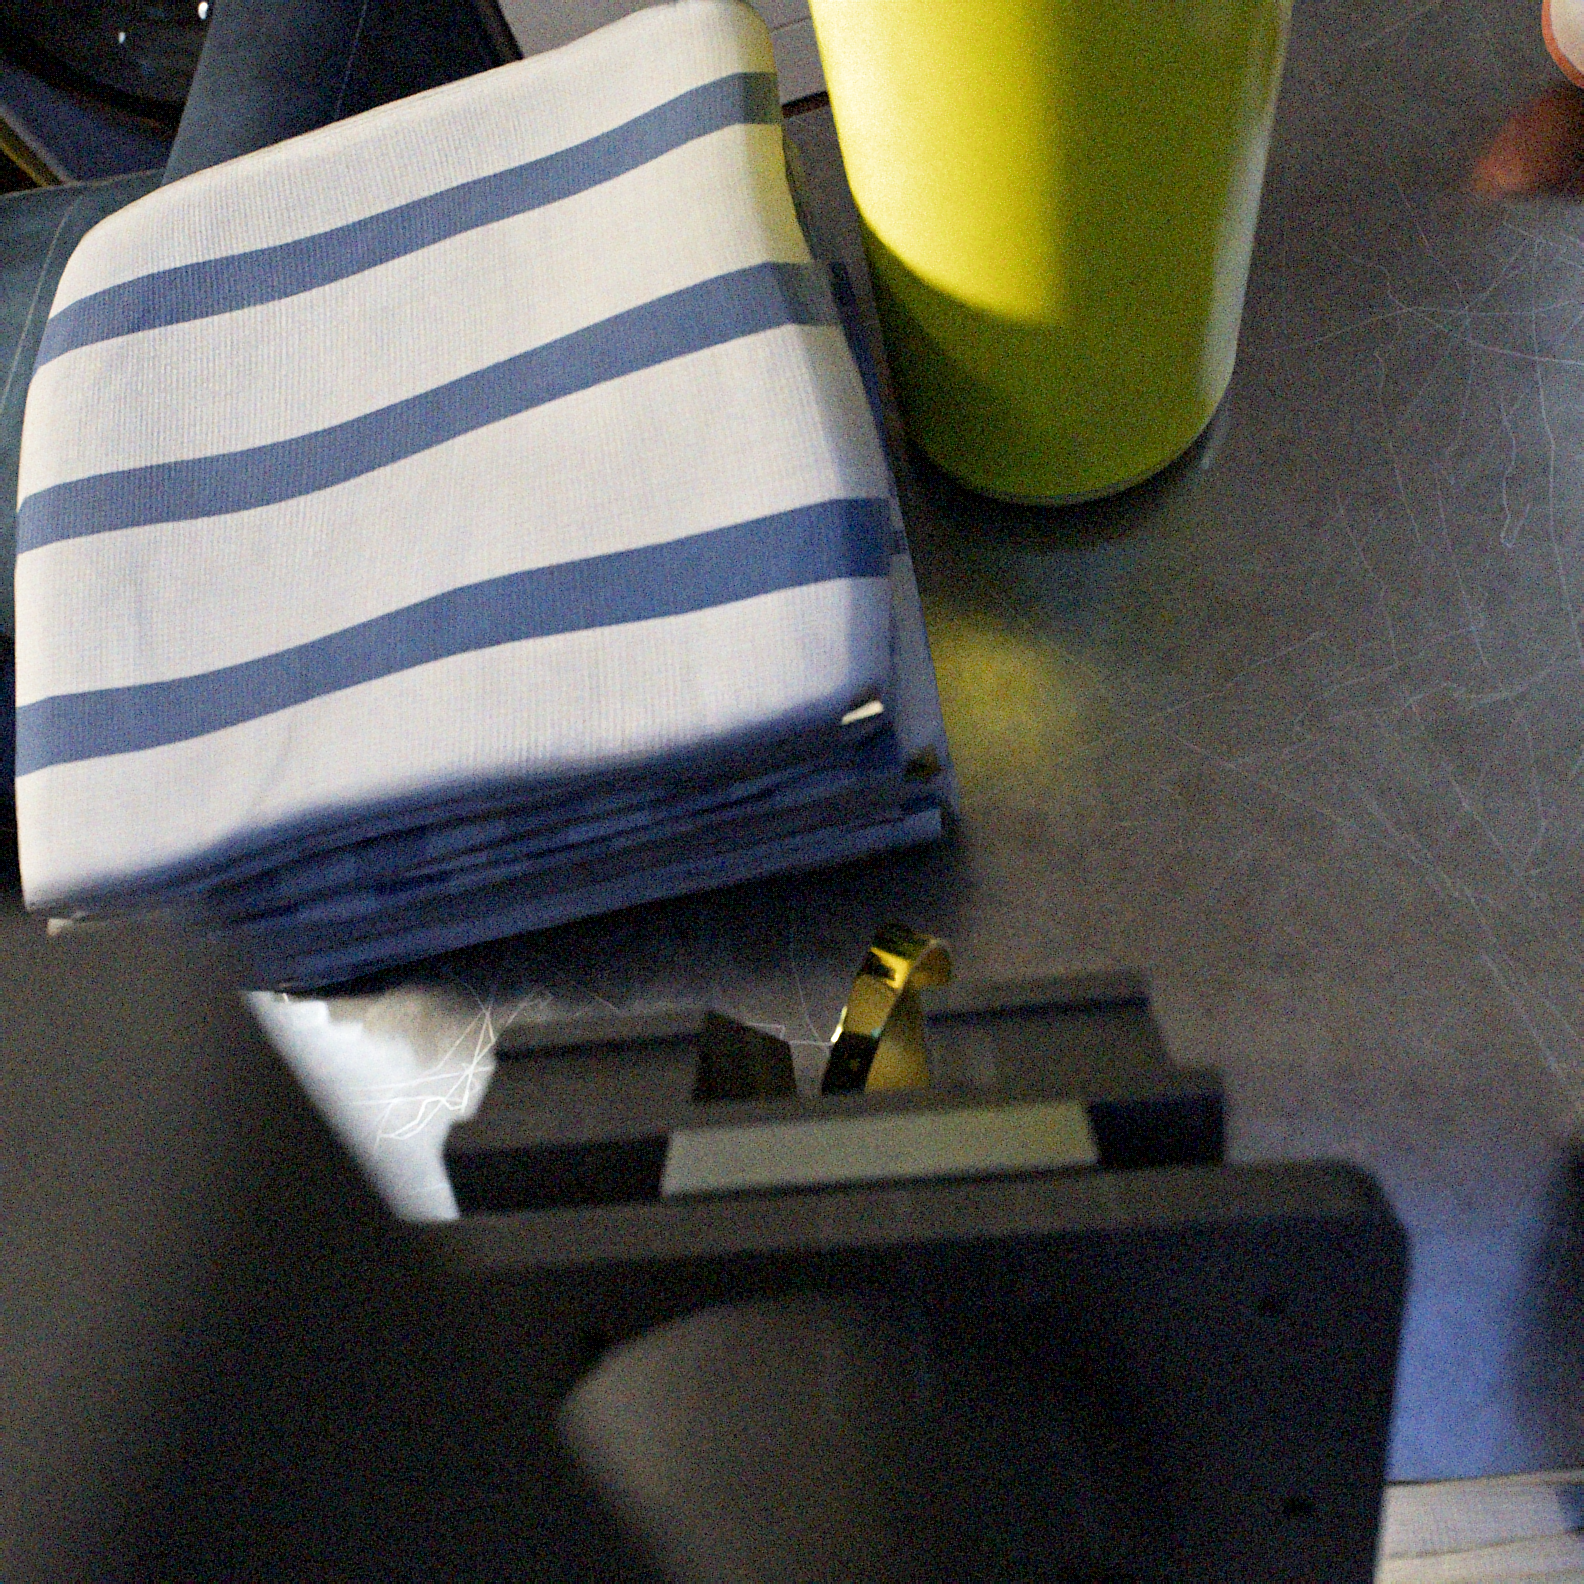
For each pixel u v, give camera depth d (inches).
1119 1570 3.58
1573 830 8.67
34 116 57.74
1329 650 9.54
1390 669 9.38
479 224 9.35
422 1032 10.30
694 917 10.06
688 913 10.09
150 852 7.89
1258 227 11.04
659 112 9.01
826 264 9.79
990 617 10.35
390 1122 10.09
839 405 7.79
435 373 8.95
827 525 7.48
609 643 7.71
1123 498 10.43
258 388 9.32
